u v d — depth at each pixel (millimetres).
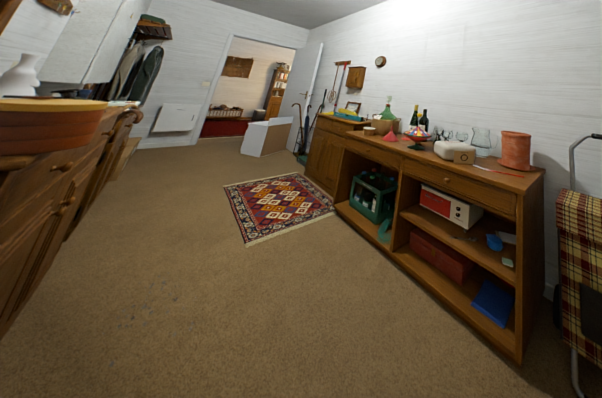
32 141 370
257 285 879
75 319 704
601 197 918
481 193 854
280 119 2703
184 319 732
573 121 1048
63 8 955
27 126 367
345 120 1803
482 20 1540
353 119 1848
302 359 651
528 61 1259
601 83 1016
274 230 1220
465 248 875
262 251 1062
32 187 430
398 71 1996
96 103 443
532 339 766
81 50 1116
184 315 744
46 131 381
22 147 363
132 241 1053
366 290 900
